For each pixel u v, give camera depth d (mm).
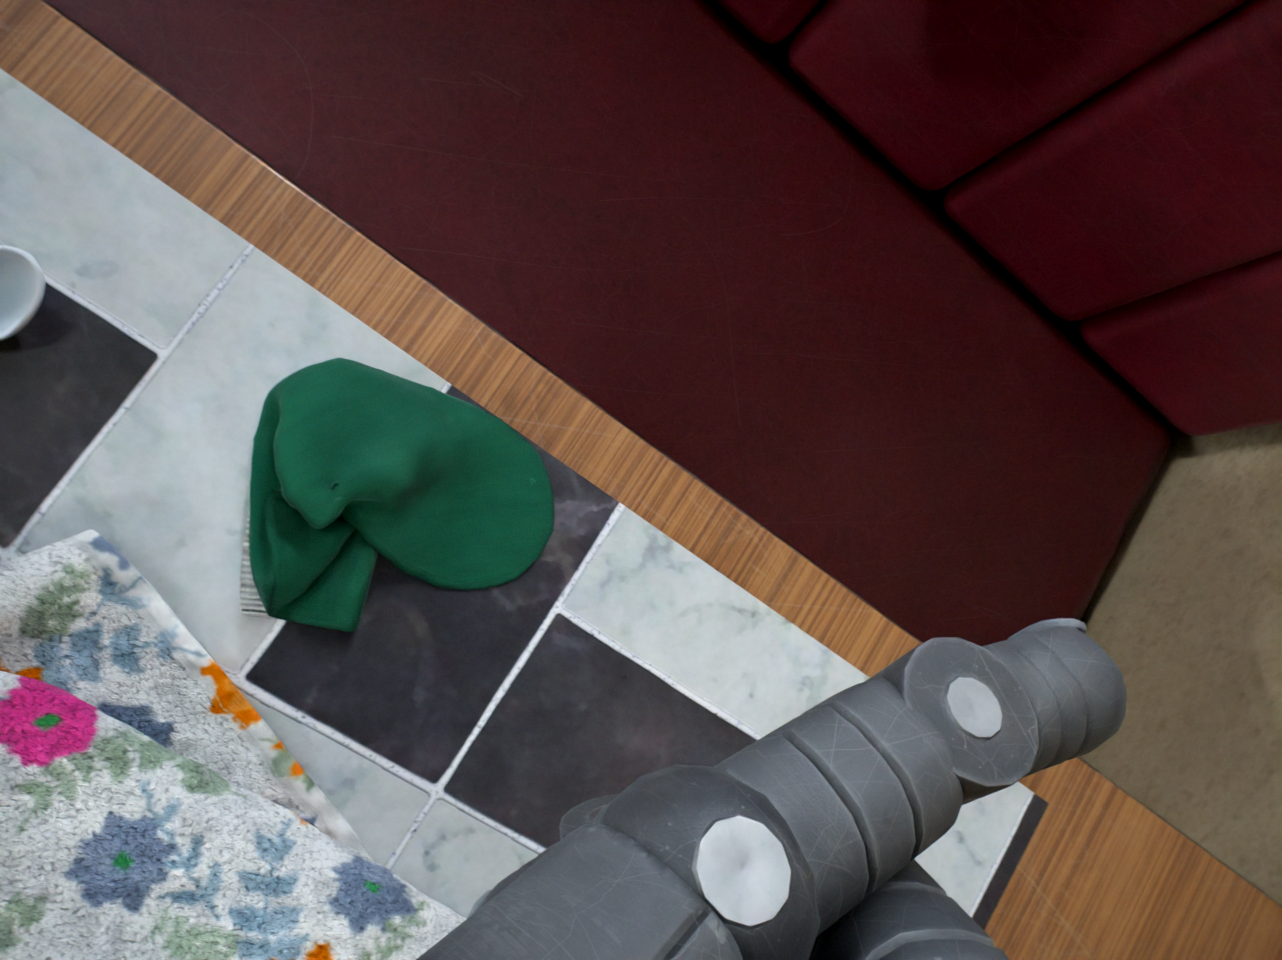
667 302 674
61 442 307
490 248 630
